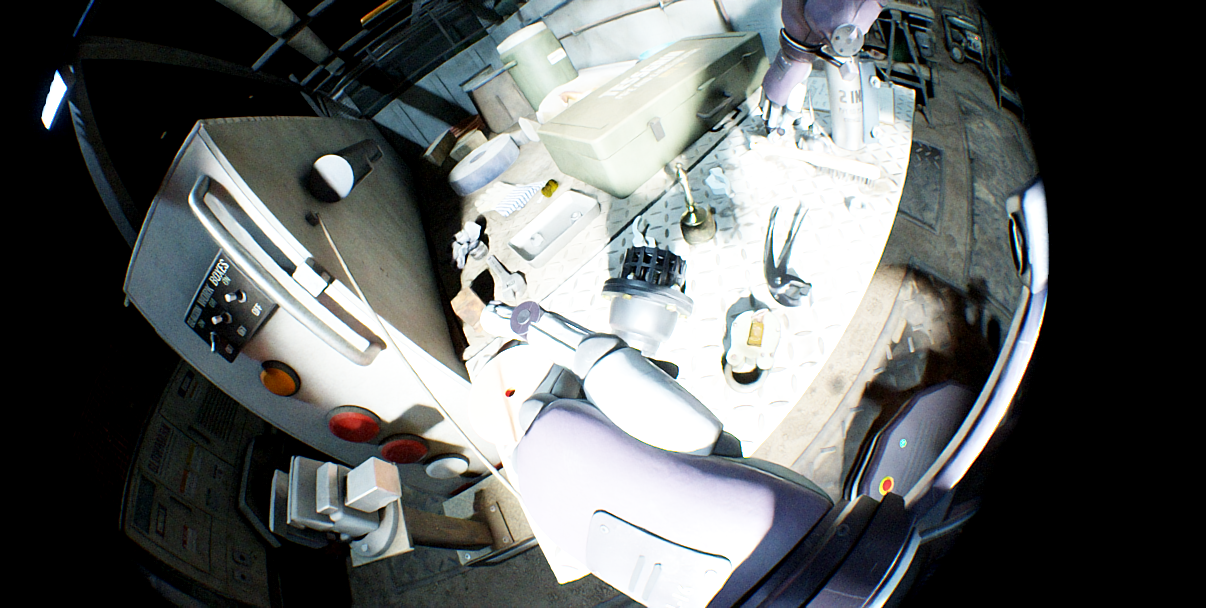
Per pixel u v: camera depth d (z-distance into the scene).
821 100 0.497
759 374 0.288
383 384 0.477
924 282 0.592
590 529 0.062
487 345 0.594
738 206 0.474
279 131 0.466
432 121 2.476
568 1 1.263
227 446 1.053
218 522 0.596
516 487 0.347
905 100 0.315
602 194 0.728
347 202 0.621
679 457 0.062
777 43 0.656
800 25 0.224
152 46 0.257
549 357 0.123
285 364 0.388
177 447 0.678
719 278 0.410
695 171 0.601
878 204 0.291
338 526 0.282
